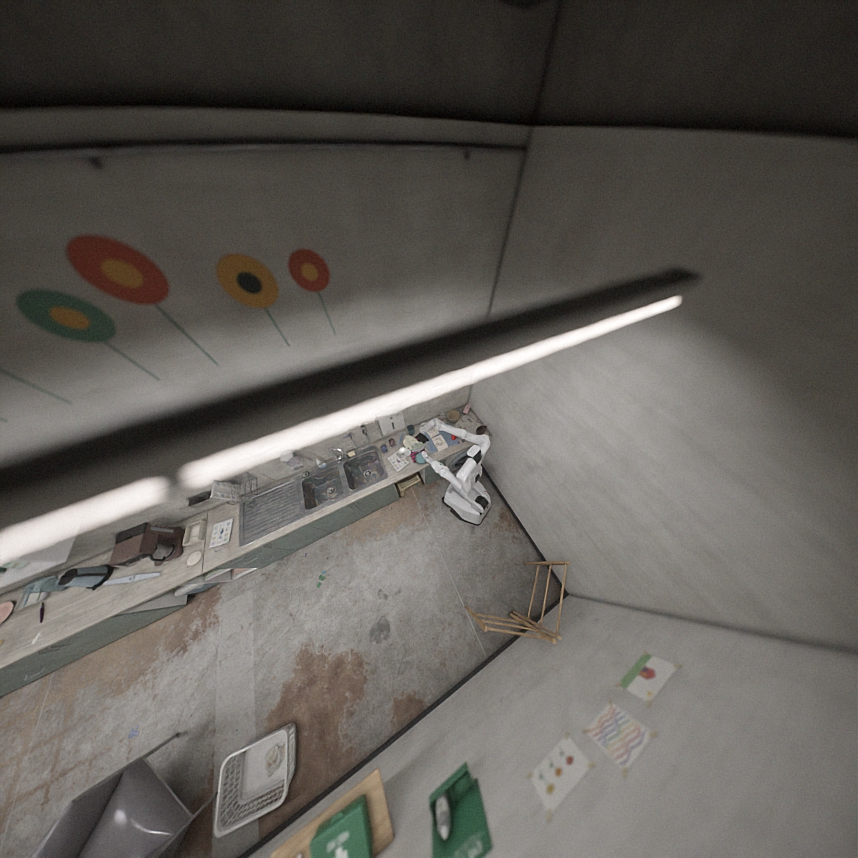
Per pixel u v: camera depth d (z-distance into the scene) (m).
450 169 1.067
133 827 1.338
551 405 1.667
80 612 1.649
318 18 0.677
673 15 0.653
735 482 0.891
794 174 0.553
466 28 0.817
